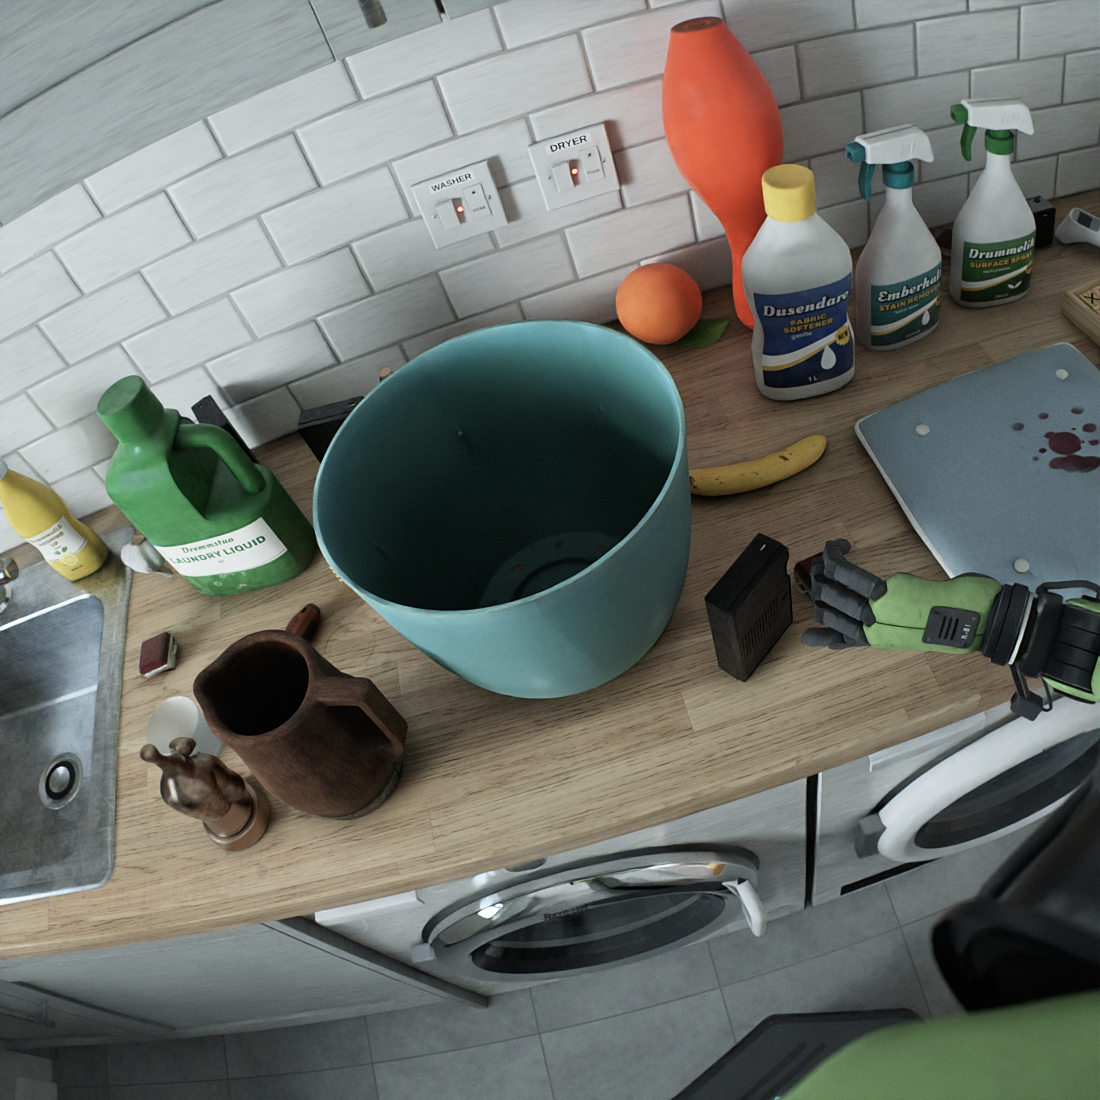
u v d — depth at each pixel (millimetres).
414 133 853
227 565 941
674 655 809
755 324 899
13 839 1069
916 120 934
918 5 813
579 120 878
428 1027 1493
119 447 838
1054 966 129
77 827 1057
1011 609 612
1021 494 763
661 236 1014
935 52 862
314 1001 1284
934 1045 107
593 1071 1380
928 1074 102
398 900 883
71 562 1050
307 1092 1452
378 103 818
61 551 1034
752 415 954
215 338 992
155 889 789
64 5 413
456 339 773
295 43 471
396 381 771
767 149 816
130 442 804
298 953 1019
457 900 996
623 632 678
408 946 1124
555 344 773
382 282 987
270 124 807
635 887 955
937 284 905
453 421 829
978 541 753
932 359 938
